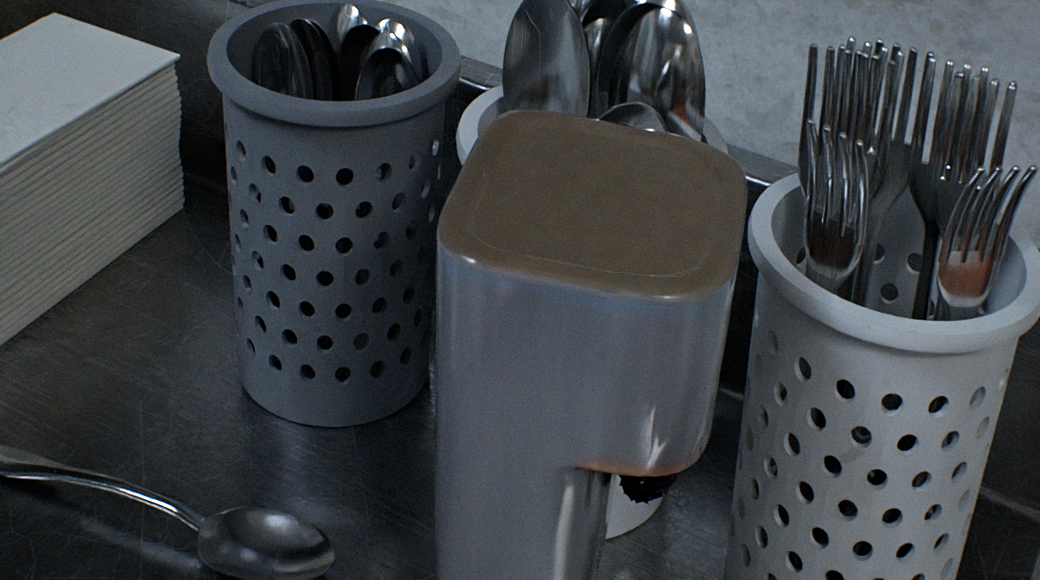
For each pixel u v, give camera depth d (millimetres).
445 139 759
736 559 603
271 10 682
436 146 660
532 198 461
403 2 794
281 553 609
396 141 629
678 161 488
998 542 653
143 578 595
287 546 611
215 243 804
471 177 466
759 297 561
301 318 657
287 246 642
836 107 557
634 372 432
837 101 555
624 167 482
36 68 764
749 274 699
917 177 558
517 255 431
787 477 559
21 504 625
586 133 500
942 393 523
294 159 622
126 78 762
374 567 611
